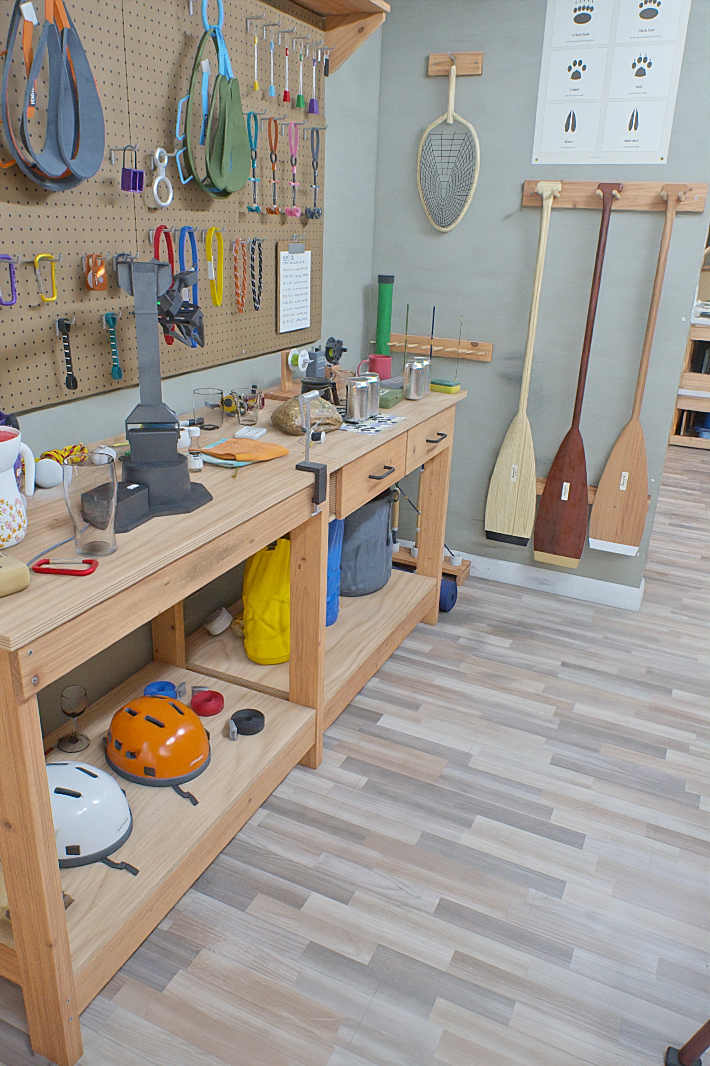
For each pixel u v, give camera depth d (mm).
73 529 1413
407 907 1781
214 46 2060
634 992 1604
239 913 1748
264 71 2277
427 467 2823
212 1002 1548
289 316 2637
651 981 1629
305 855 1914
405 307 3226
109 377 1940
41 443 1814
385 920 1745
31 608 1130
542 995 1590
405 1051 1472
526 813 2081
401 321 3252
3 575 1142
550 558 3213
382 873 1871
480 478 3326
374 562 2748
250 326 2462
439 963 1649
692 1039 1430
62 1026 1371
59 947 1320
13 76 1542
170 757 1813
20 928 1323
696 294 2787
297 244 2585
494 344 3120
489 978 1621
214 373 2377
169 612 2254
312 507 1829
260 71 2260
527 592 3336
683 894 1847
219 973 1608
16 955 1435
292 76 2411
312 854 1918
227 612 2489
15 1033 1475
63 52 1501
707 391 5474
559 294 2957
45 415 1809
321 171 2675
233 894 1796
